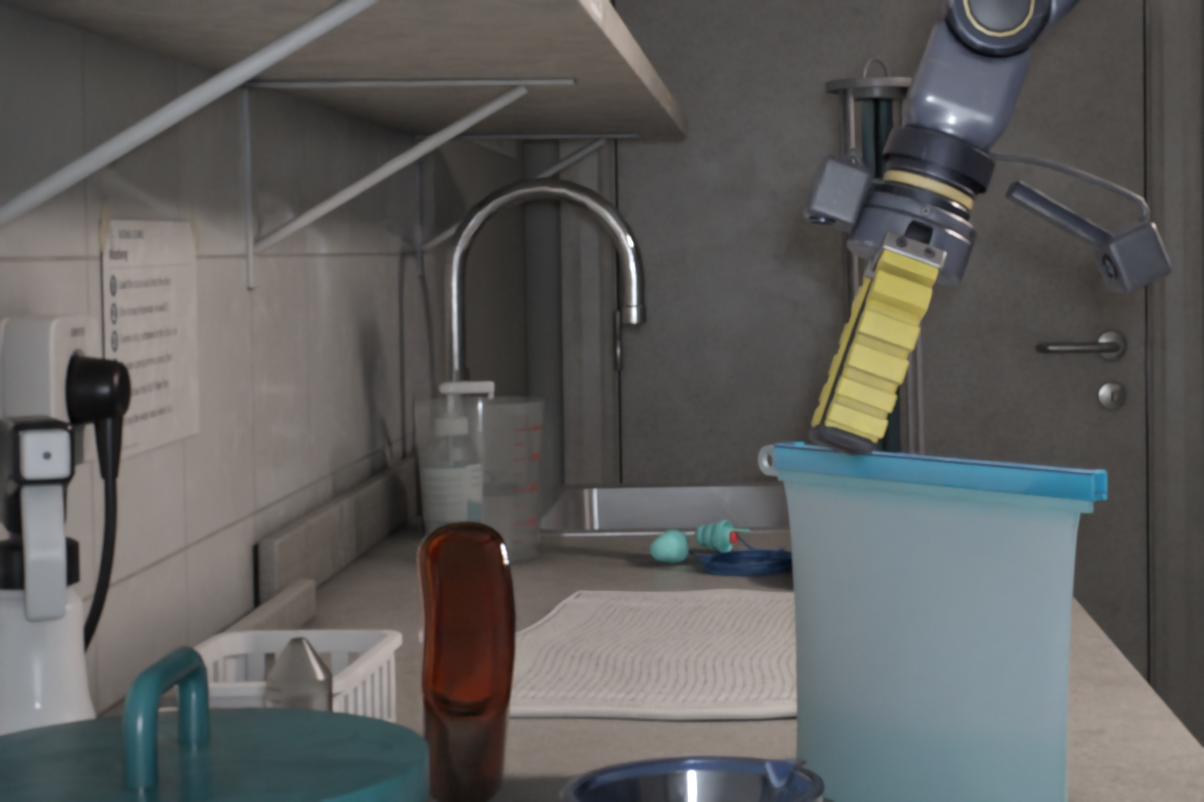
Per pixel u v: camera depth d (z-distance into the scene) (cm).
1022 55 88.8
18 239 117.0
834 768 110.6
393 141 232.8
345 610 171.2
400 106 198.5
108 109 133.1
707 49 364.3
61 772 67.1
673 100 224.9
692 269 365.5
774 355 366.4
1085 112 366.9
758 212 365.5
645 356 365.7
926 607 107.8
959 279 89.1
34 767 67.8
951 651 106.3
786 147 365.3
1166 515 368.7
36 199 105.3
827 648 112.9
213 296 157.4
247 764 67.9
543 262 365.0
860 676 110.1
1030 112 366.5
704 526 201.4
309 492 188.8
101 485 130.8
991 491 106.7
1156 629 369.4
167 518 144.8
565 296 363.1
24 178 118.0
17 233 116.8
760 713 129.4
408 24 127.3
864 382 85.8
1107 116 367.0
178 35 132.2
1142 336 368.5
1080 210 367.4
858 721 109.6
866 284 91.1
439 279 270.6
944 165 87.9
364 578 187.9
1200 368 367.2
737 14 364.3
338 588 182.5
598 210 229.5
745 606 168.6
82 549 127.0
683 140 364.7
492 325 320.6
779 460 117.6
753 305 366.0
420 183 247.7
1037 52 366.3
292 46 105.5
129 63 137.6
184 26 127.0
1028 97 366.5
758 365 366.4
